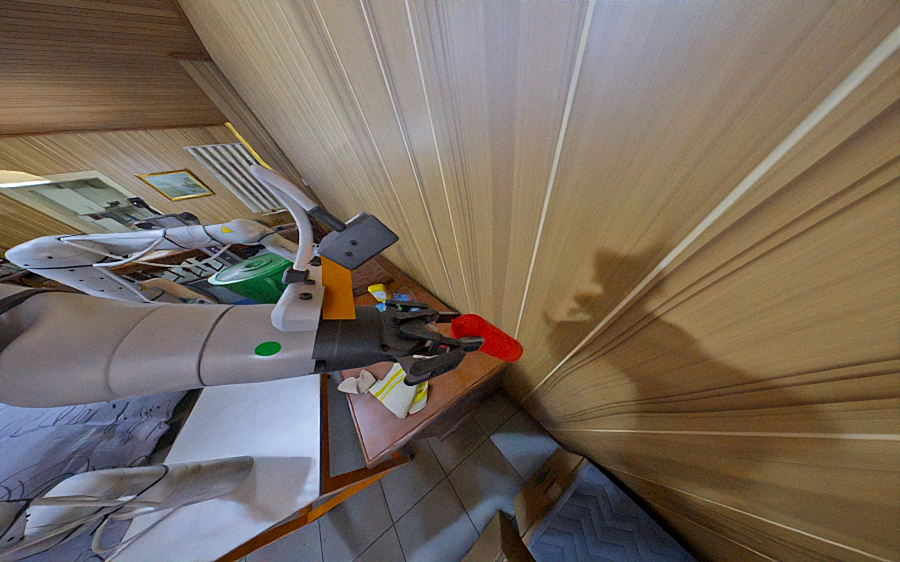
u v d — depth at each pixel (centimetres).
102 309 9.6
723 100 10.1
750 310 14.3
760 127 9.8
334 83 38.4
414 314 21.7
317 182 160.7
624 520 53.0
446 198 34.7
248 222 50.8
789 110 9.0
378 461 45.4
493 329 25.3
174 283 168.2
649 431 33.6
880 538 17.5
